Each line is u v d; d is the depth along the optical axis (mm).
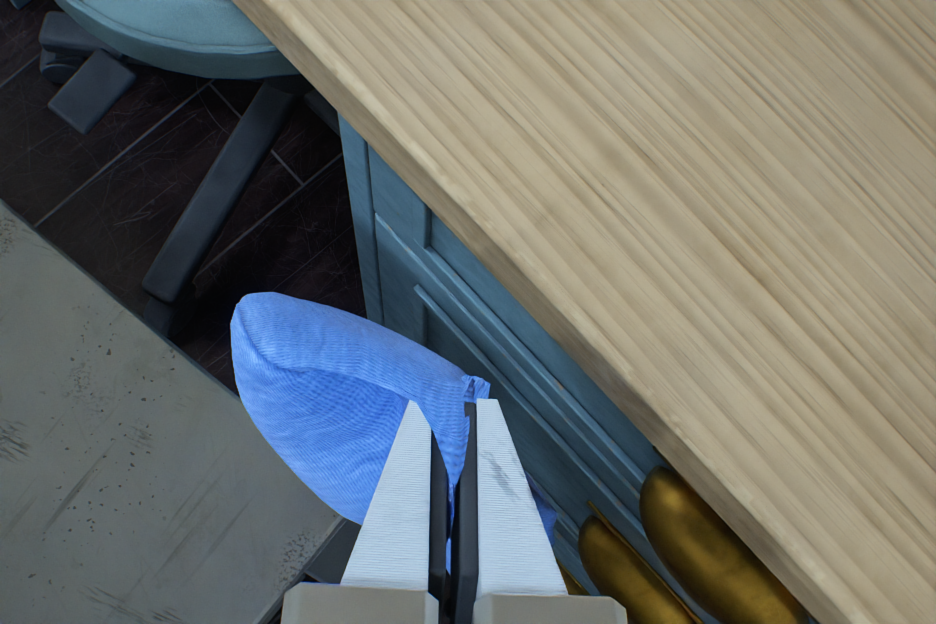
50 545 480
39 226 1262
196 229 1162
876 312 358
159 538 483
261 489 489
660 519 483
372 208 595
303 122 1300
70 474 486
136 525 483
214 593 479
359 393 166
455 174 362
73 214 1266
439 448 150
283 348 159
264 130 1187
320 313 174
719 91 372
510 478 145
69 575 477
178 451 491
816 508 345
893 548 343
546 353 516
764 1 379
